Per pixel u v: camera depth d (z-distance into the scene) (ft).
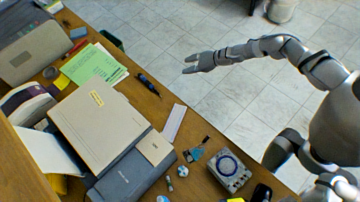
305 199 1.899
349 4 7.362
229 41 7.176
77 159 2.845
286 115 5.811
